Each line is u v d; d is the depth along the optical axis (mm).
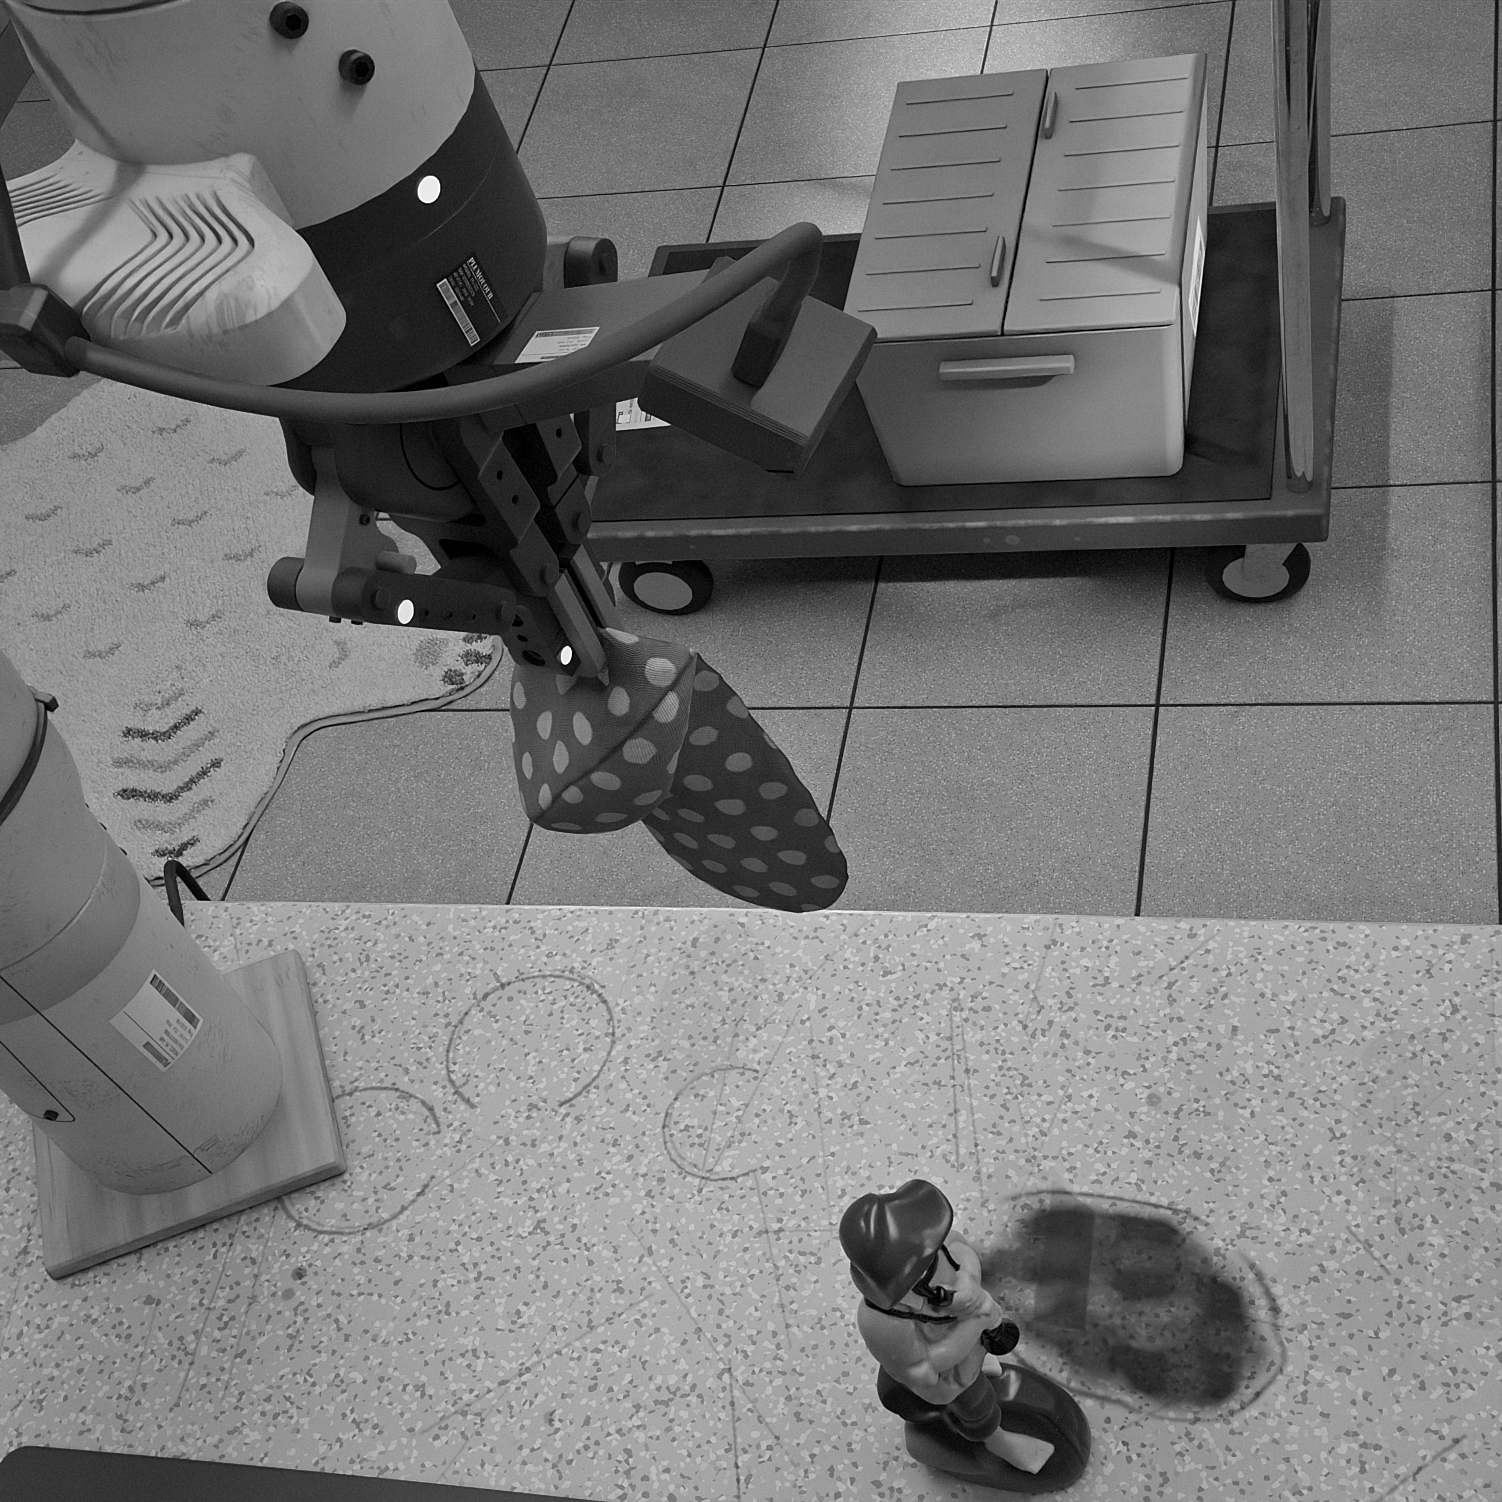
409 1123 975
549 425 530
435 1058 994
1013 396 2148
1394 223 2633
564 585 560
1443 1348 822
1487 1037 895
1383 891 2061
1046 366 2085
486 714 2440
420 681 2474
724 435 461
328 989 1031
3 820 799
